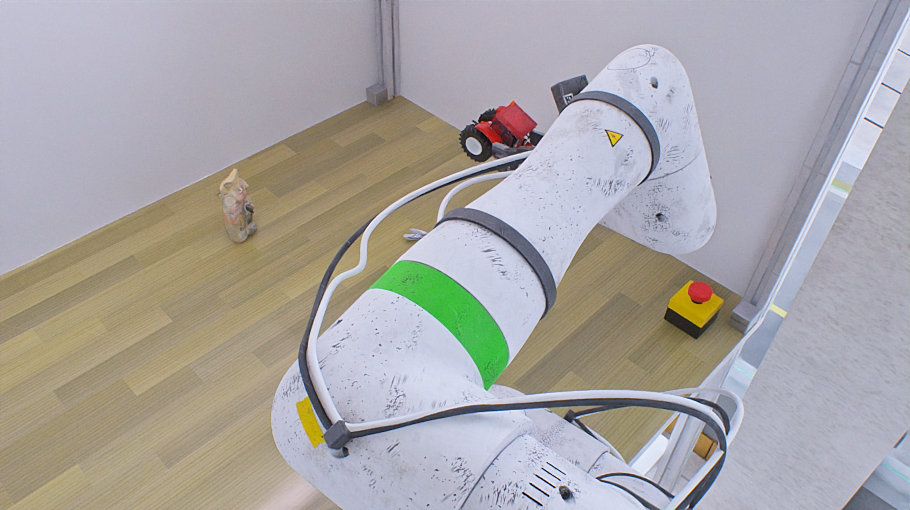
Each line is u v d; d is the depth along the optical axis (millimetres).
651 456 1677
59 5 1184
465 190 1570
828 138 1071
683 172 748
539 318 601
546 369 1231
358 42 1698
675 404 520
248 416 1147
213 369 1210
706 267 1393
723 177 1270
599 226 1499
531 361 1242
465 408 471
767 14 1080
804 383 1289
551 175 634
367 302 545
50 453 1090
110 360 1217
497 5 1457
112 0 1242
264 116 1608
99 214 1434
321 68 1657
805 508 1433
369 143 1684
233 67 1485
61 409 1146
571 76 1407
